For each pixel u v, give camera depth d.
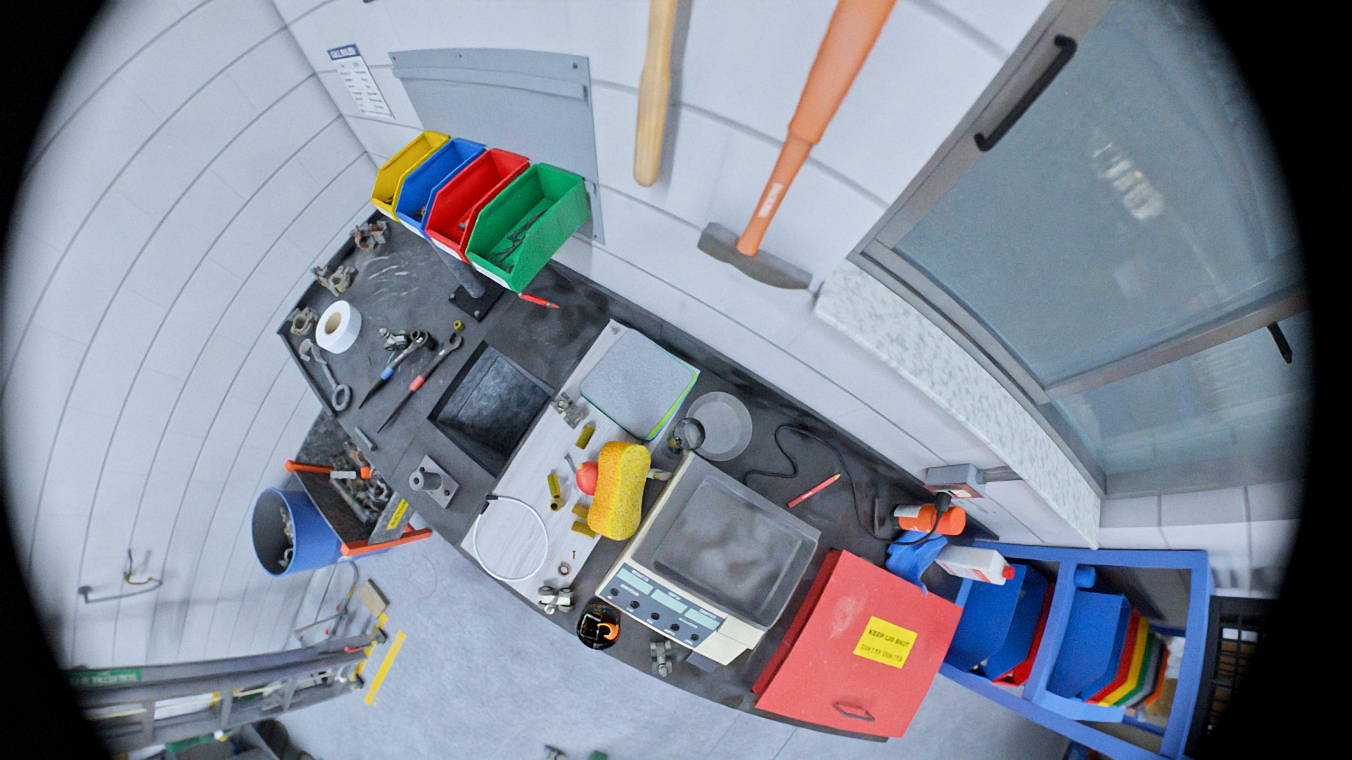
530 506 0.617
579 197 0.422
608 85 0.264
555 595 0.540
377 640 1.012
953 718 0.974
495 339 0.734
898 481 0.641
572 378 0.714
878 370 0.415
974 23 0.073
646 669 0.517
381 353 0.699
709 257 0.436
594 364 0.728
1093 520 0.257
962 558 0.525
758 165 0.272
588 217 0.477
